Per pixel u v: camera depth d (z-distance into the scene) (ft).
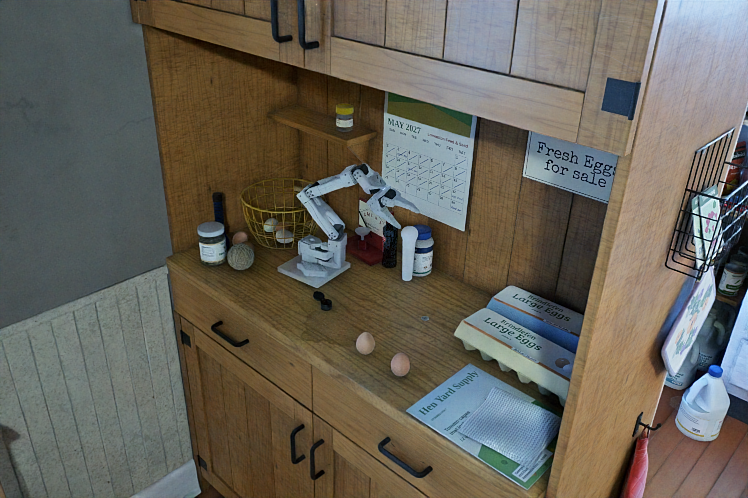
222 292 5.368
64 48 4.685
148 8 4.745
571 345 4.591
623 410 4.093
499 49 2.914
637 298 3.468
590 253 4.674
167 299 6.120
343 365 4.590
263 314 5.108
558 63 2.745
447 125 5.138
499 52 2.919
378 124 5.689
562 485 3.673
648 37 2.442
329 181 5.154
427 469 4.215
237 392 5.887
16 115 4.607
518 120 2.941
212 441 6.660
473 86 3.046
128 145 5.299
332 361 4.626
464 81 3.071
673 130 2.961
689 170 3.349
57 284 5.271
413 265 5.618
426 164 5.424
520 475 3.754
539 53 2.789
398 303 5.290
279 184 6.539
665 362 4.172
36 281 5.135
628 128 2.608
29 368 5.348
